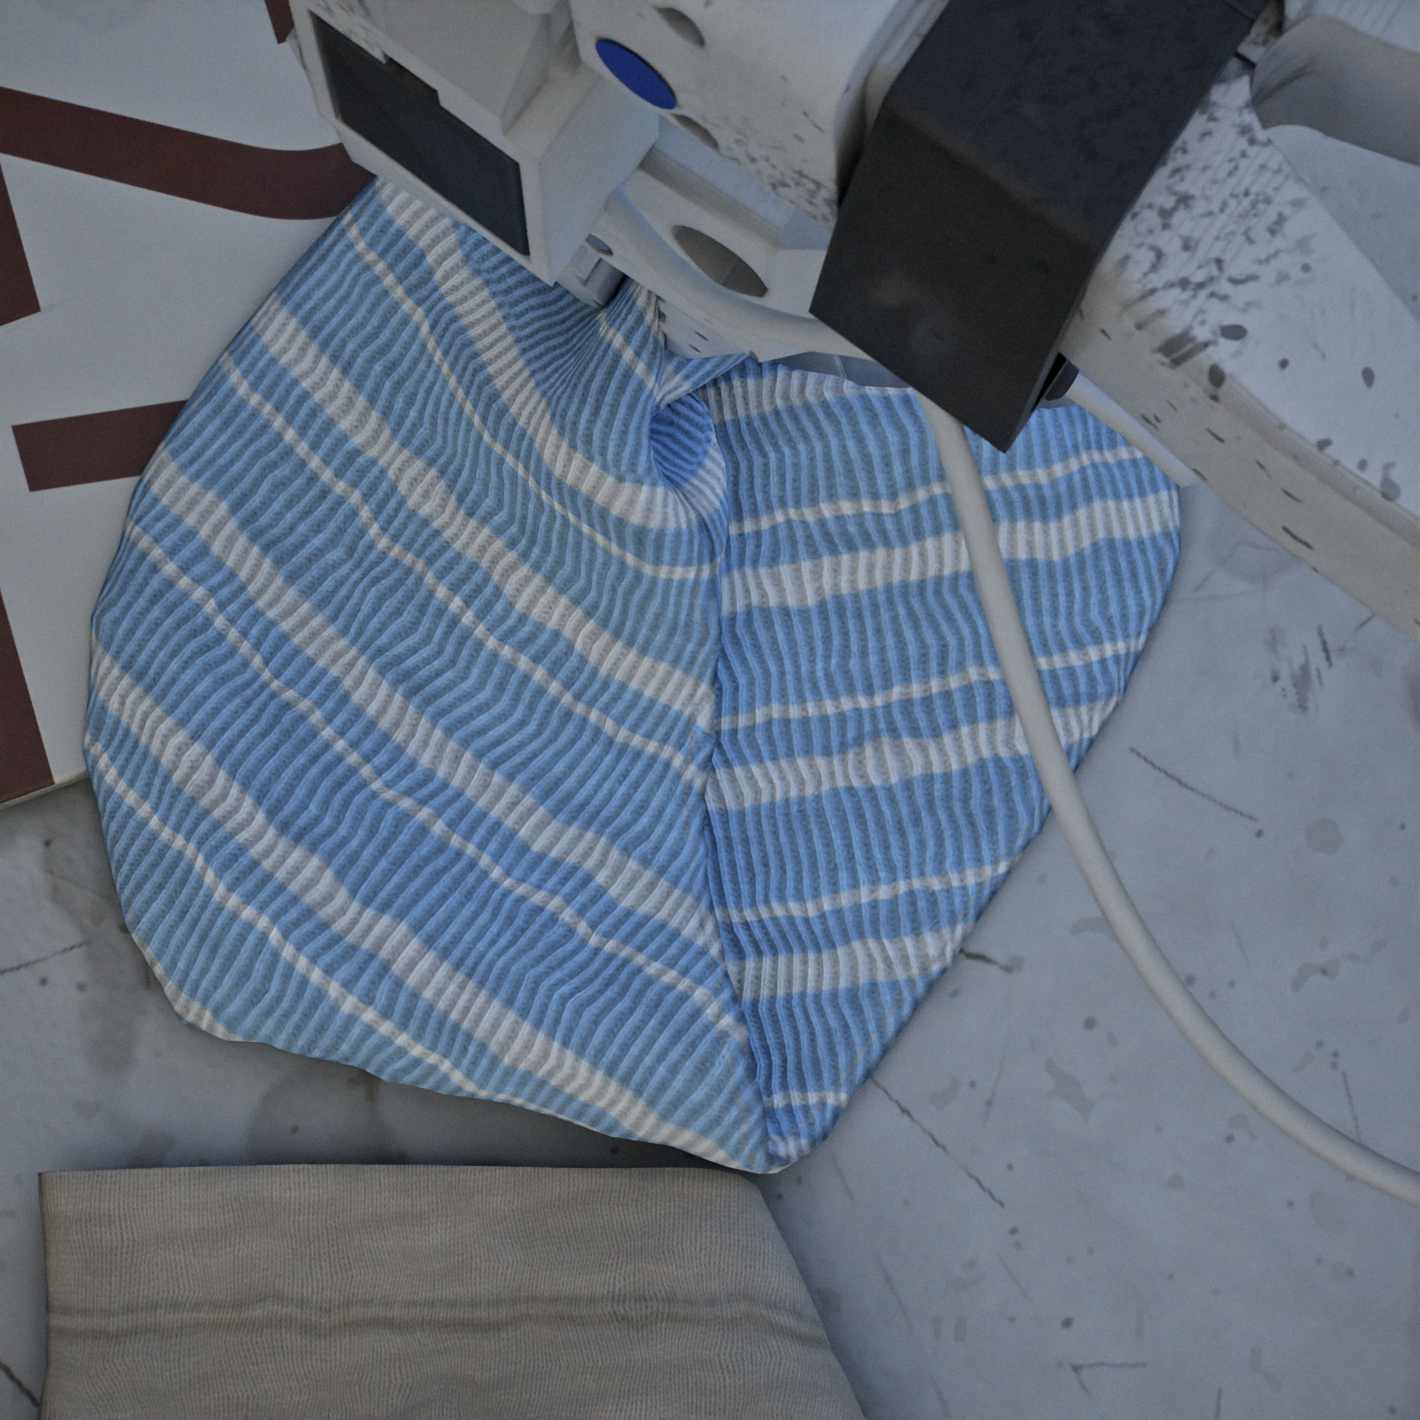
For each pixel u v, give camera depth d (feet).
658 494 1.408
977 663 1.472
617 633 1.451
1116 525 1.475
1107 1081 1.456
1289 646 1.493
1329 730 1.486
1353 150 1.538
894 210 0.884
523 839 1.439
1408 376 0.859
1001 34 0.860
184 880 1.428
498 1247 1.424
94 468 1.493
